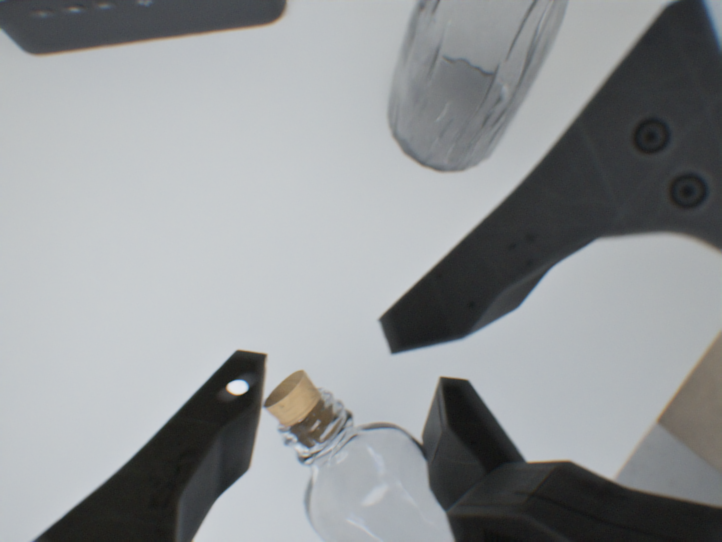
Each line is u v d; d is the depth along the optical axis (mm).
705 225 90
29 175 394
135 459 134
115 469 365
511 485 136
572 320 390
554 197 104
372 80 413
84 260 385
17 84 404
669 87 89
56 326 378
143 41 410
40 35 384
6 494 360
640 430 380
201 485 141
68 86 405
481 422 163
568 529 118
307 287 388
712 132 87
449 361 383
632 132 94
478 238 115
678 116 89
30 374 372
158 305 382
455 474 160
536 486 131
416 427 375
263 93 409
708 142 87
